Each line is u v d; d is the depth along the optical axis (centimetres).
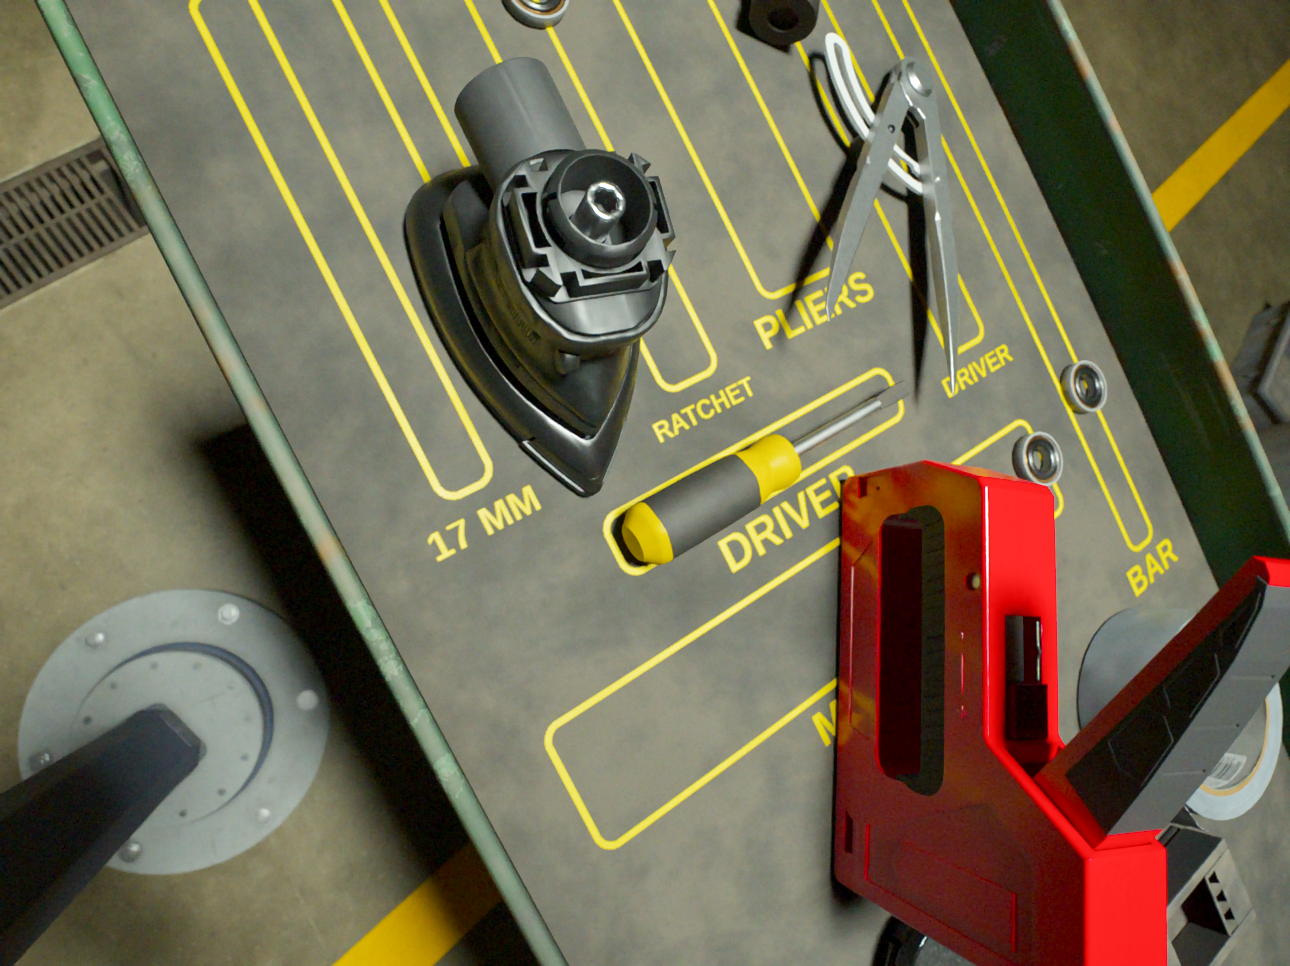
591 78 34.5
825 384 36.9
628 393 31.2
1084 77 39.5
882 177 36.4
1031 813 24.0
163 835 90.2
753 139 37.3
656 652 32.0
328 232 29.5
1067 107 41.1
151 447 99.3
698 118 36.3
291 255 28.9
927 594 29.8
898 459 37.9
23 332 95.6
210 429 102.1
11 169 97.3
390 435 29.3
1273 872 44.5
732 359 35.2
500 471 30.7
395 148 30.8
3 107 97.8
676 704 32.1
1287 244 201.7
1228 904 38.5
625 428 32.8
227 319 27.8
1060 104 41.3
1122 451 44.0
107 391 98.3
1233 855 43.3
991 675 26.6
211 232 27.9
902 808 29.7
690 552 33.2
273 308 28.4
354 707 104.0
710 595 33.3
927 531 30.2
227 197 28.3
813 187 38.2
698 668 32.6
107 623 91.1
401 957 101.9
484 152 25.9
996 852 25.2
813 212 37.9
